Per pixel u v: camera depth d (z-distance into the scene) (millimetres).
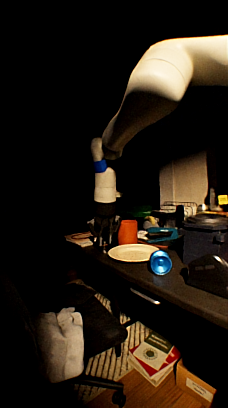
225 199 766
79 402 736
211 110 912
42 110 3219
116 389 727
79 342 556
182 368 758
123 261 577
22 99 3121
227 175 749
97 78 2680
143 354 900
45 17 1562
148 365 850
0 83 2557
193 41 236
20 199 3544
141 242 762
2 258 483
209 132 942
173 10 996
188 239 504
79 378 747
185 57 250
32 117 3631
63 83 2396
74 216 4283
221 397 628
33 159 3700
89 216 4172
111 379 845
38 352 485
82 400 745
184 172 1099
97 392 779
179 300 357
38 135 3727
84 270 2020
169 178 1180
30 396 448
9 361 465
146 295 515
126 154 5082
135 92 272
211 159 952
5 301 450
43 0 1393
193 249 494
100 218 641
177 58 243
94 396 762
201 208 931
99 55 1705
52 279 1808
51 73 2464
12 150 3456
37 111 3485
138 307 1456
